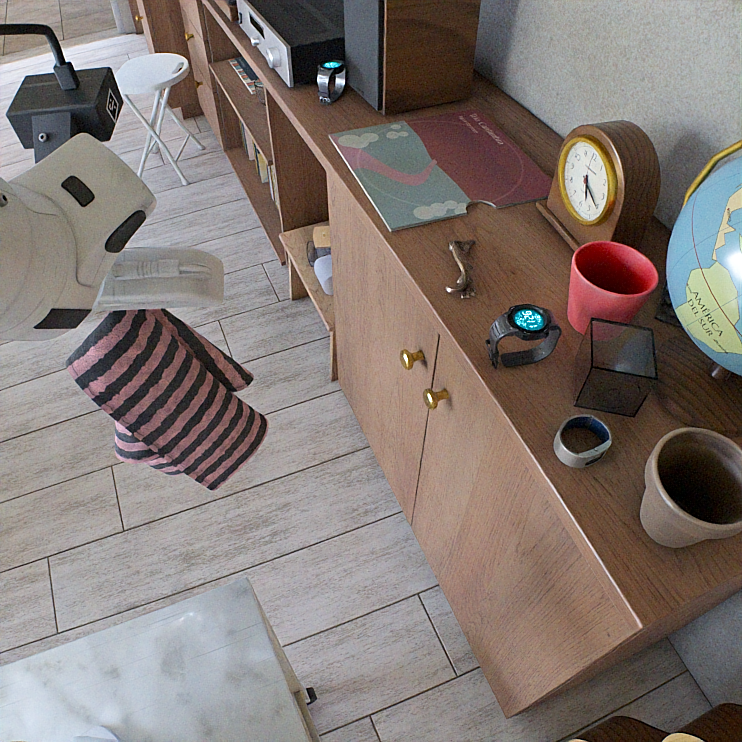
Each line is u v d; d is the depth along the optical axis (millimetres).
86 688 561
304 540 1438
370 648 1277
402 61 1057
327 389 1713
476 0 1014
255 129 1736
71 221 321
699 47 742
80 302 339
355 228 1058
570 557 673
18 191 292
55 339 1874
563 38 983
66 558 1419
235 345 1827
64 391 1741
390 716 1188
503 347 765
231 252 2096
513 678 997
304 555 1415
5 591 1367
